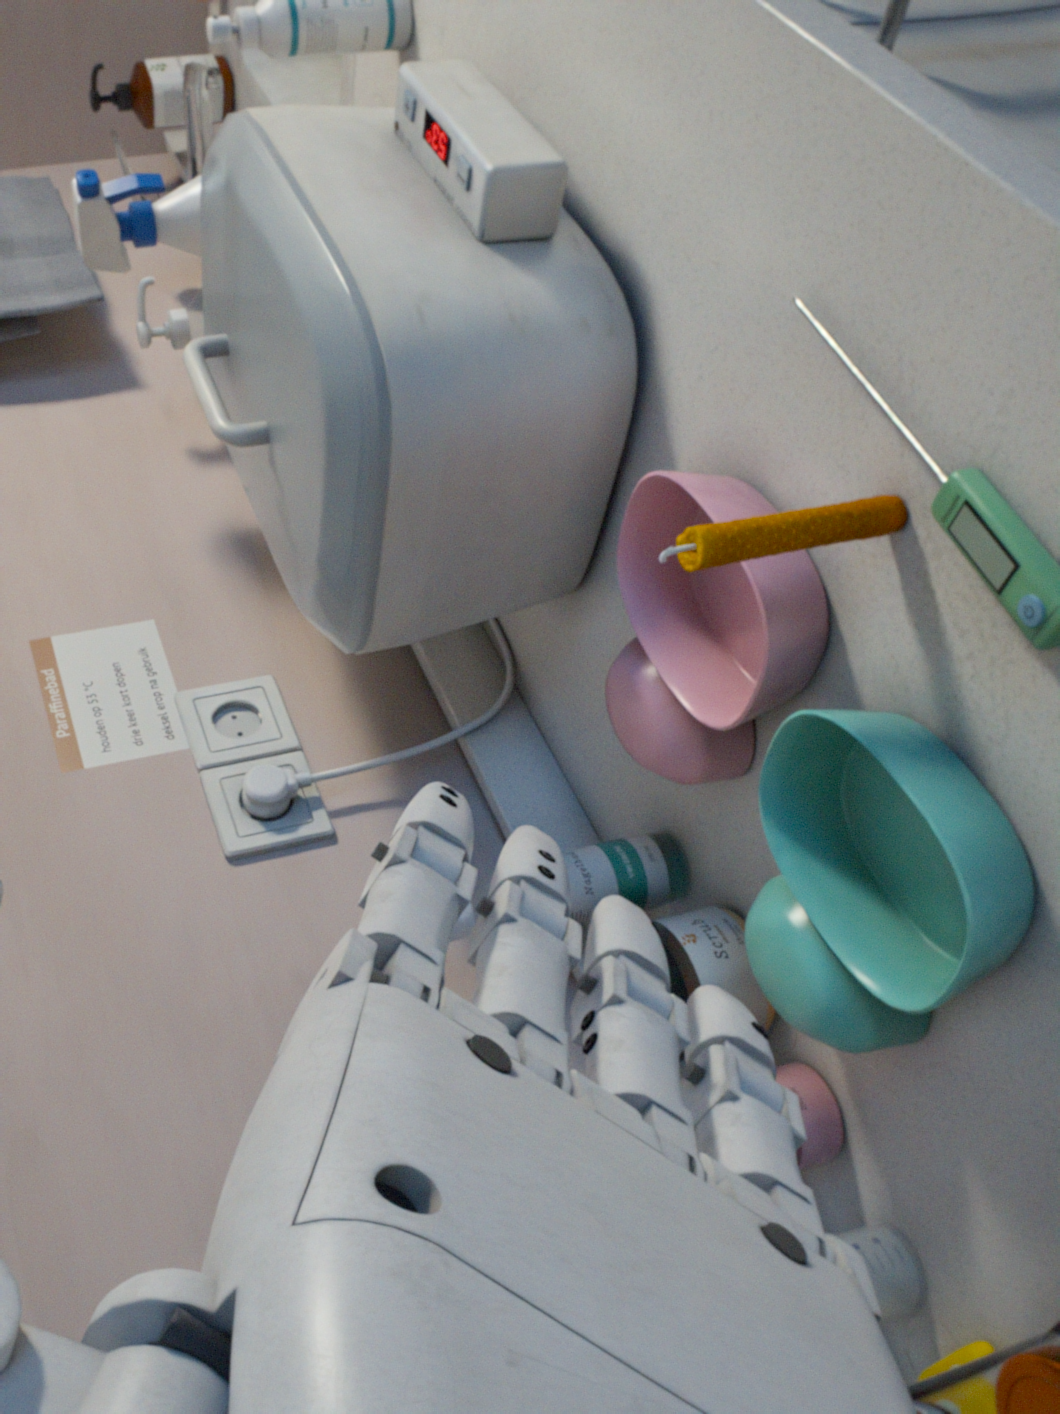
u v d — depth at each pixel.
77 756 0.946
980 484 0.473
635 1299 0.110
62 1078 0.786
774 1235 0.140
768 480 0.614
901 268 0.495
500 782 0.912
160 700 0.985
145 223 0.960
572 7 0.684
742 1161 0.169
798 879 0.596
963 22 0.614
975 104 0.551
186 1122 0.772
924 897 0.562
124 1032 0.807
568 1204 0.118
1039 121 0.544
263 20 0.869
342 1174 0.107
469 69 0.737
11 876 0.878
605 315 0.682
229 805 0.914
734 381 0.623
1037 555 0.453
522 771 0.919
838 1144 0.669
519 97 0.768
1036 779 0.488
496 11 0.769
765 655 0.575
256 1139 0.120
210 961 0.842
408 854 0.189
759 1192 0.157
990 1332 0.582
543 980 0.178
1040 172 0.443
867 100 0.489
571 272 0.689
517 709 0.957
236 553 1.097
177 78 1.363
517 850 0.219
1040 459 0.451
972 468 0.479
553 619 0.883
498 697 0.964
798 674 0.597
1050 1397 0.400
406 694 1.002
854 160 0.505
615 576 0.783
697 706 0.650
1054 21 0.618
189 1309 0.103
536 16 0.724
